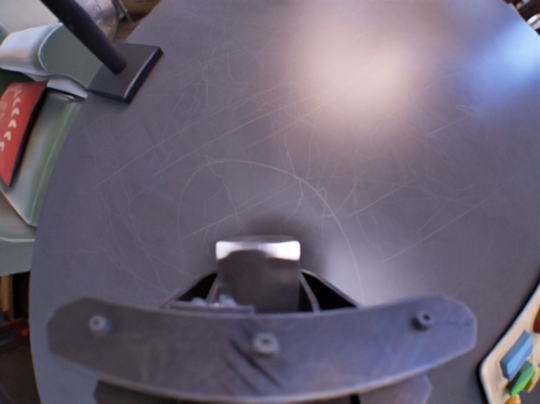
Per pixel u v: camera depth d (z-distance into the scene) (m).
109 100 0.157
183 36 0.163
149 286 0.144
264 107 0.156
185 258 0.146
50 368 0.132
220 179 0.151
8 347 0.475
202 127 0.154
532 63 0.174
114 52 0.126
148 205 0.149
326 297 0.099
